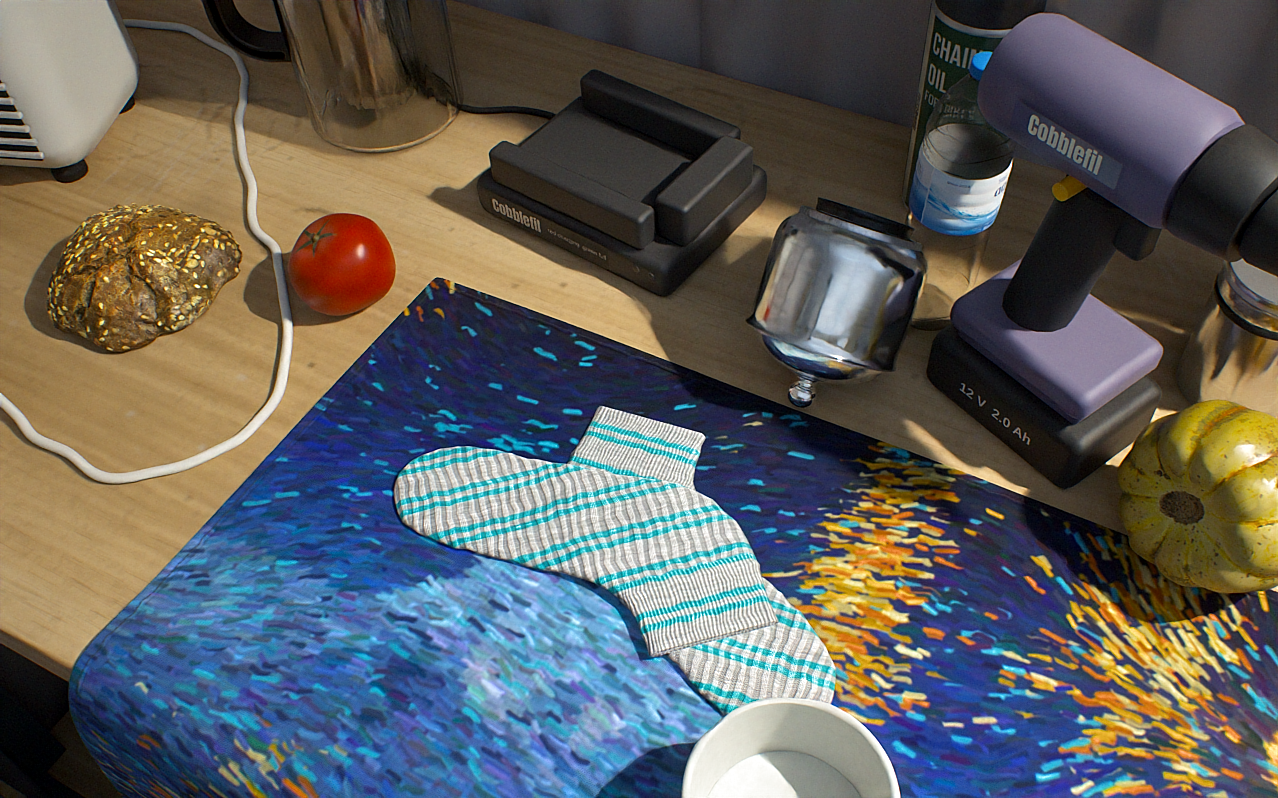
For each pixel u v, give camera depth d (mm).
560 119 821
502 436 680
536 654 591
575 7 942
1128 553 617
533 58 921
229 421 696
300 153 855
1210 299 644
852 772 528
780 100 876
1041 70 527
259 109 891
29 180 846
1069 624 592
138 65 880
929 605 601
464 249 784
